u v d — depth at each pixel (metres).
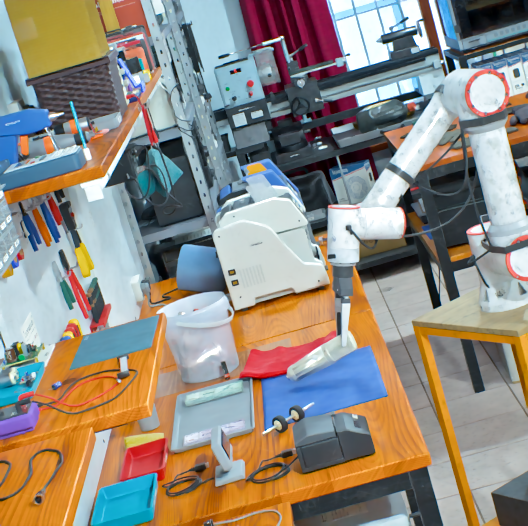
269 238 4.504
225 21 8.094
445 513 4.559
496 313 3.743
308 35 8.065
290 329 4.196
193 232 5.945
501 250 3.580
